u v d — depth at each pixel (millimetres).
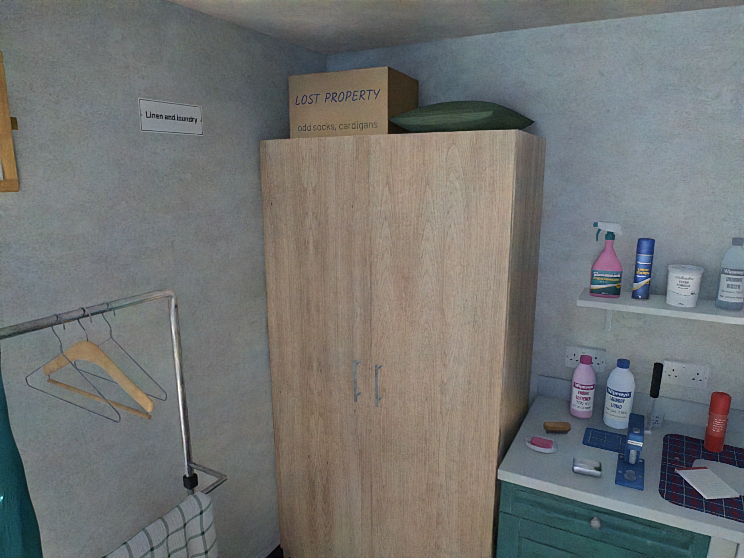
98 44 1348
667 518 1344
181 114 1616
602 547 1492
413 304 1743
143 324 1573
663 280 1793
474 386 1688
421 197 1654
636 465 1548
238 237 1910
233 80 1803
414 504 1902
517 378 1853
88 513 1458
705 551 1349
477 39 1950
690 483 1460
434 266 1677
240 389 2002
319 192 1845
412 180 1658
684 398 1829
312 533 2204
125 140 1454
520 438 1747
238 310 1949
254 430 2102
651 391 1408
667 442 1699
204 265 1774
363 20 1761
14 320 1232
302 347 2025
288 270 1985
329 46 2128
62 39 1262
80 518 1436
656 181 1746
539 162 1822
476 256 1600
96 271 1416
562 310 1989
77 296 1373
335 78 1817
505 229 1539
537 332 2055
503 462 1602
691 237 1725
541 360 2068
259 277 2038
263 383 2126
